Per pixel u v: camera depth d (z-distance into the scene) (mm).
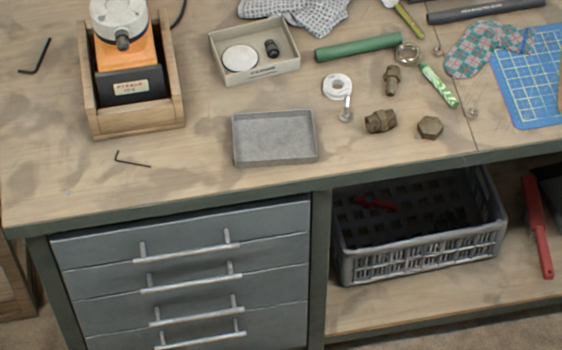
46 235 2023
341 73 2095
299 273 2275
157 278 2185
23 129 2029
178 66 2110
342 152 1989
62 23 2178
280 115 2027
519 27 2142
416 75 2090
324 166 1972
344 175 1969
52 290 2180
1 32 2166
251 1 2176
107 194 1944
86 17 2186
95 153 1996
